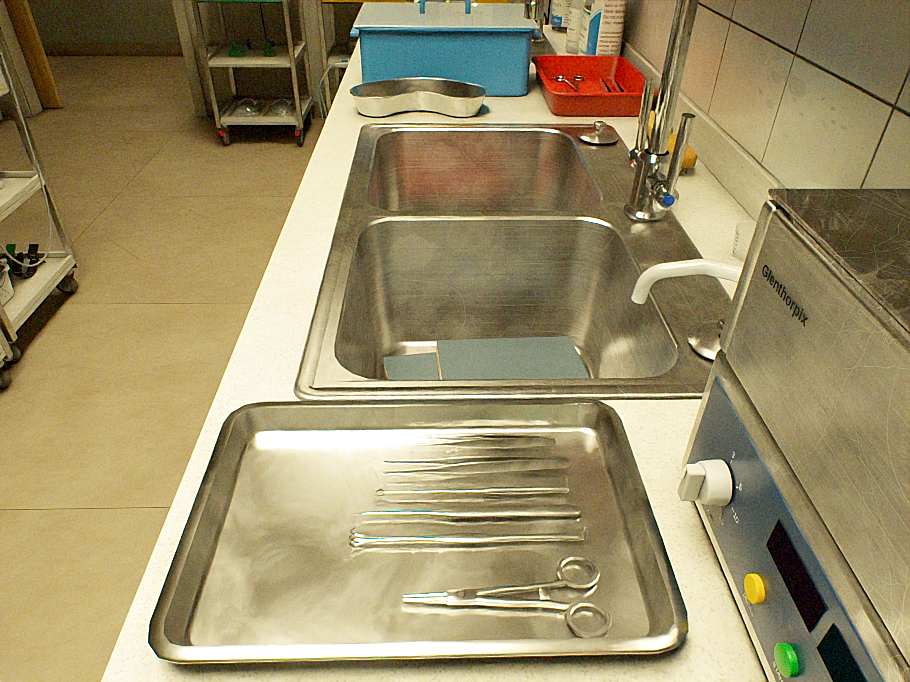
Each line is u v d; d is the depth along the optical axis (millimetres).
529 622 391
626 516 451
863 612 273
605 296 850
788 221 332
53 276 2132
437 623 390
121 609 1354
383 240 840
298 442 509
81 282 2389
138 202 2947
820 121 704
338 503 462
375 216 831
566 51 1579
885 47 603
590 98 1149
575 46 1542
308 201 870
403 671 368
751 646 382
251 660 350
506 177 1155
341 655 352
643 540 423
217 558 424
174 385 1930
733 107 908
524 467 481
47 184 2099
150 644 357
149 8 4908
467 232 843
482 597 397
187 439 1751
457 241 849
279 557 425
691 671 370
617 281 804
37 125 3768
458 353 816
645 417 539
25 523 1525
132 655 373
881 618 263
